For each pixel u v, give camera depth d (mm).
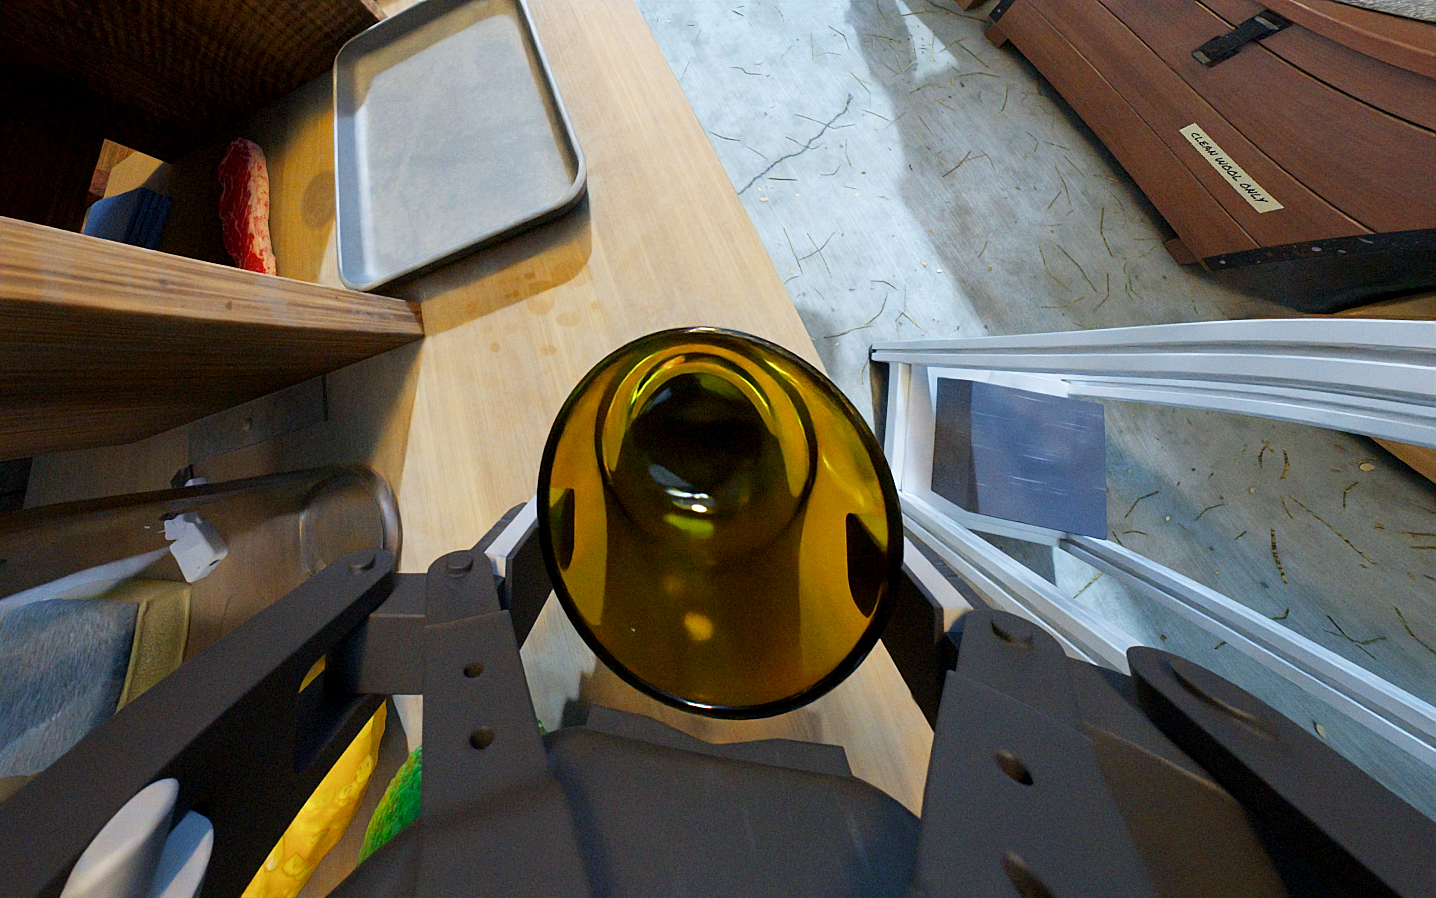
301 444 189
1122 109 709
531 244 196
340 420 189
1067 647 264
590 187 199
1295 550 526
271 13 235
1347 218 472
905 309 818
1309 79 460
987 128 897
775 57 1104
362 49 266
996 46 956
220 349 119
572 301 181
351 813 98
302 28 252
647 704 123
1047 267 769
